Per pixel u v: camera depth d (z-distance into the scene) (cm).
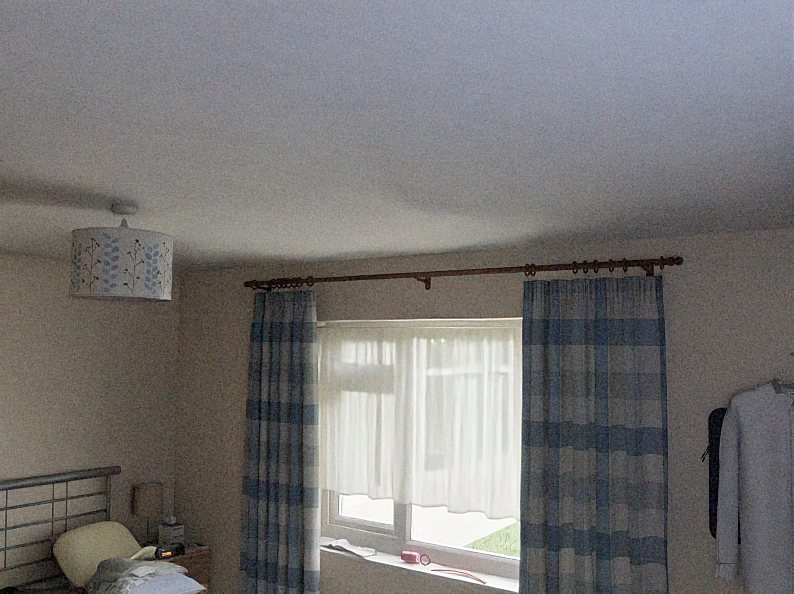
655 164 181.2
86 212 258.4
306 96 135.4
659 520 287.2
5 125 153.8
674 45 109.3
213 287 456.1
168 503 461.2
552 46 111.0
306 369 388.9
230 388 441.2
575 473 300.8
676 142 161.4
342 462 388.0
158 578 359.8
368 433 383.0
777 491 253.4
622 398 301.0
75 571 369.5
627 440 289.2
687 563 285.3
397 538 380.4
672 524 289.8
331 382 400.9
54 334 401.2
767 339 274.5
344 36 108.6
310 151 174.2
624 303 294.3
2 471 373.7
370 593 372.2
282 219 269.7
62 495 401.3
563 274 324.2
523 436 316.2
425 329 367.3
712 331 286.3
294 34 108.0
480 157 177.8
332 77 125.5
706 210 240.0
